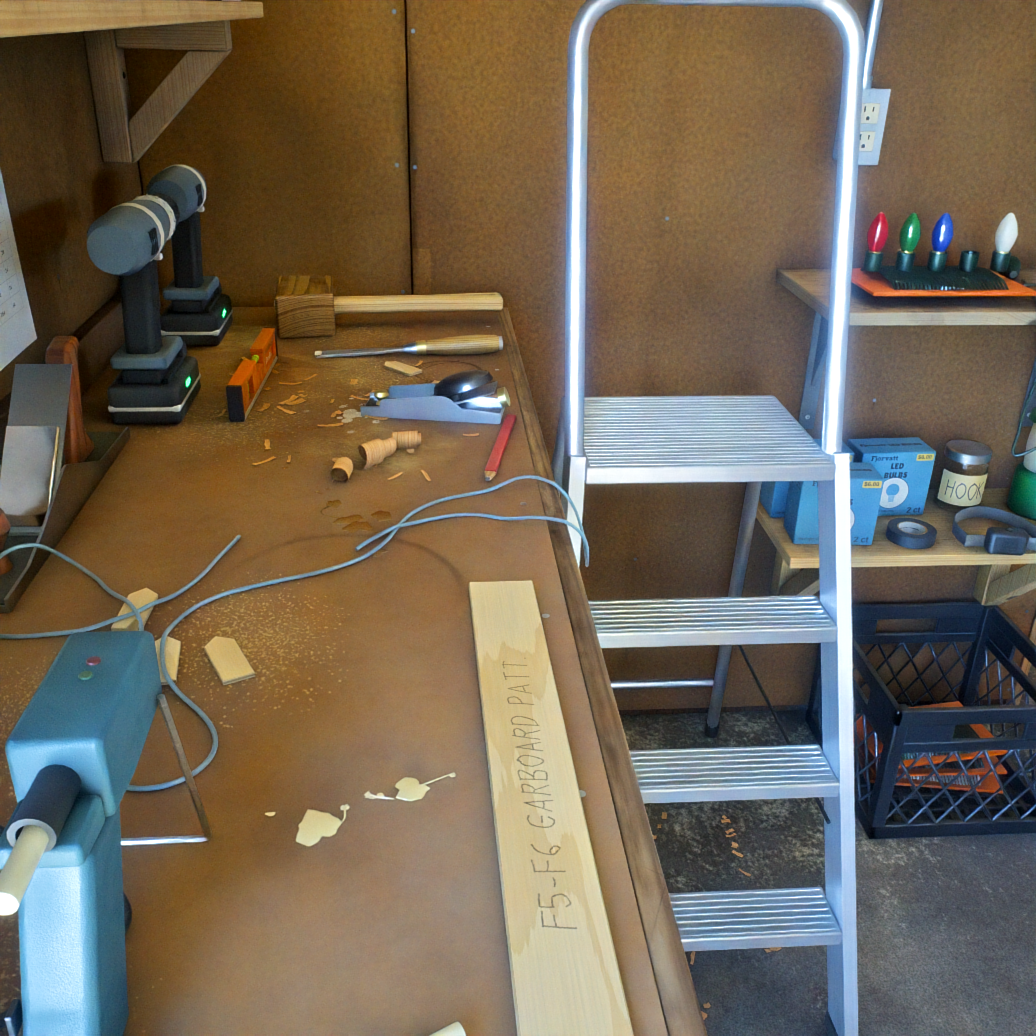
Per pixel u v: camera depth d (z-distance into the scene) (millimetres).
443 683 711
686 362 1725
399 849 570
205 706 682
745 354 1727
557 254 1629
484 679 706
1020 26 1533
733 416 1385
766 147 1581
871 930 1590
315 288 1440
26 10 564
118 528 909
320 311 1424
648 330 1695
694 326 1699
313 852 567
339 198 1566
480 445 1098
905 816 1817
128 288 1089
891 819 1802
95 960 427
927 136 1592
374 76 1495
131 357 1098
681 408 1409
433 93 1511
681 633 1264
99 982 429
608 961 499
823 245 1655
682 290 1670
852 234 1233
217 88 1486
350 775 624
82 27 655
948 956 1550
